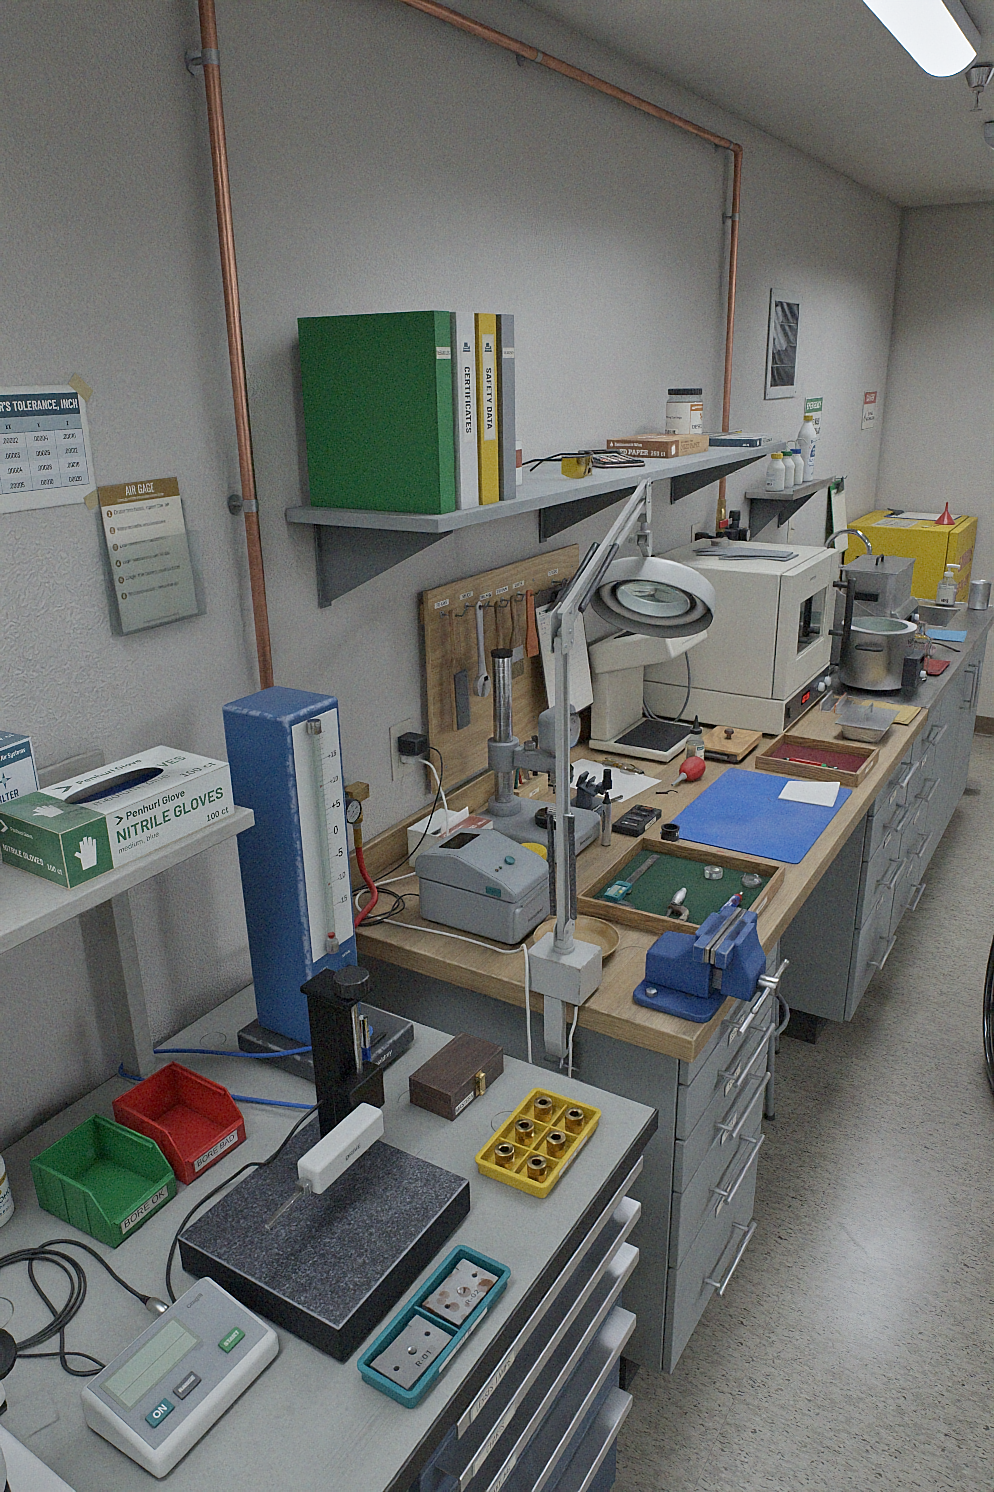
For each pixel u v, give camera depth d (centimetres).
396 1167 128.7
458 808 229.5
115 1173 135.1
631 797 241.3
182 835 122.0
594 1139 140.8
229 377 156.4
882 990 323.4
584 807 231.1
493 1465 120.1
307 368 164.9
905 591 377.2
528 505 177.4
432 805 221.3
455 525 159.8
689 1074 166.5
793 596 263.2
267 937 150.7
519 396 226.8
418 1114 146.2
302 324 162.9
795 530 420.6
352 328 158.2
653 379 283.4
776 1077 285.1
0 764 117.8
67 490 136.0
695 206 288.5
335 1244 117.3
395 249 183.8
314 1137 134.0
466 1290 115.8
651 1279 183.7
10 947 103.1
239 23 146.5
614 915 186.9
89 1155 135.8
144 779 129.2
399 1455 99.5
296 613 177.8
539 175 219.1
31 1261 121.8
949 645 363.5
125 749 151.4
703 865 206.4
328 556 179.1
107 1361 109.5
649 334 276.7
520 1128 138.8
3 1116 143.4
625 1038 161.4
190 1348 105.5
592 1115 143.3
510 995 171.4
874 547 482.0
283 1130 143.4
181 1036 164.2
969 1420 189.9
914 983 326.6
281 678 177.2
